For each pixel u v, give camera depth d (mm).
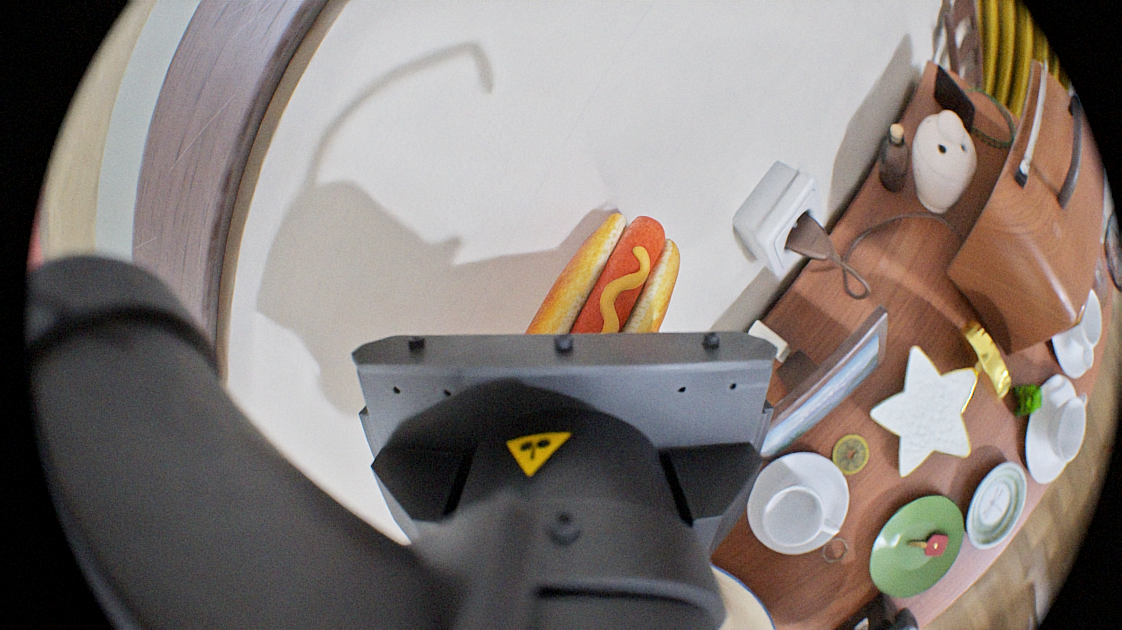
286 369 138
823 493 279
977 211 190
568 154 149
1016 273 100
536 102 124
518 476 63
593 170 161
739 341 85
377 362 73
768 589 286
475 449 90
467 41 94
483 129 122
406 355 77
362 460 215
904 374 252
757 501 325
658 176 184
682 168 188
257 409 139
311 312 130
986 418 163
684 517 74
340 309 139
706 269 274
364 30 72
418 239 140
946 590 126
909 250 263
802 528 265
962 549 135
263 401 139
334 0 57
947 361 216
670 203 203
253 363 124
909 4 137
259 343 121
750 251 286
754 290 355
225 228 76
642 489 63
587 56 118
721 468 83
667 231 219
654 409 87
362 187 112
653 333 91
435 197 132
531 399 85
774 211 219
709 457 88
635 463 71
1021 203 73
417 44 86
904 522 202
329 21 62
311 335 137
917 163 205
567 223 176
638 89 140
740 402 87
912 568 174
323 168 97
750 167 216
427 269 152
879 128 283
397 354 77
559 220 172
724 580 287
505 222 158
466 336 89
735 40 137
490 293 181
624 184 176
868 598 199
